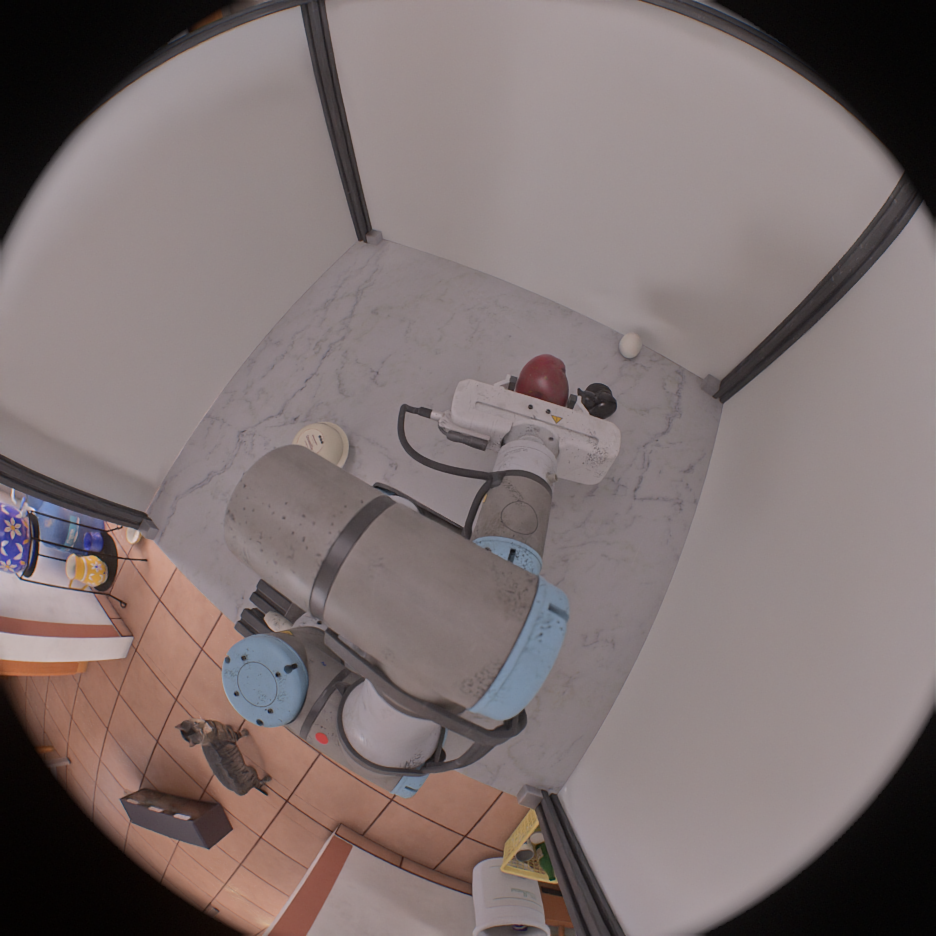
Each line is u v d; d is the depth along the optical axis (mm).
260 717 252
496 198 543
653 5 143
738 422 545
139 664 1152
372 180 610
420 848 973
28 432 264
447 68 338
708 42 158
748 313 471
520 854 919
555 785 432
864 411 242
